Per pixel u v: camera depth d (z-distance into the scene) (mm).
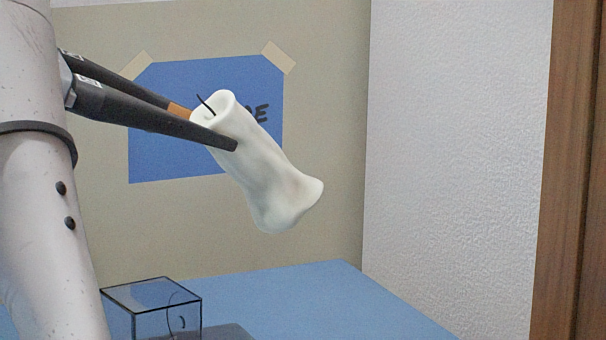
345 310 1506
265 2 1671
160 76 1631
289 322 1467
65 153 541
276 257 1774
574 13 1336
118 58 1599
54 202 517
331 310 1505
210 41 1650
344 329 1452
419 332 1448
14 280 519
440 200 1641
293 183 1052
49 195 517
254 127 1032
